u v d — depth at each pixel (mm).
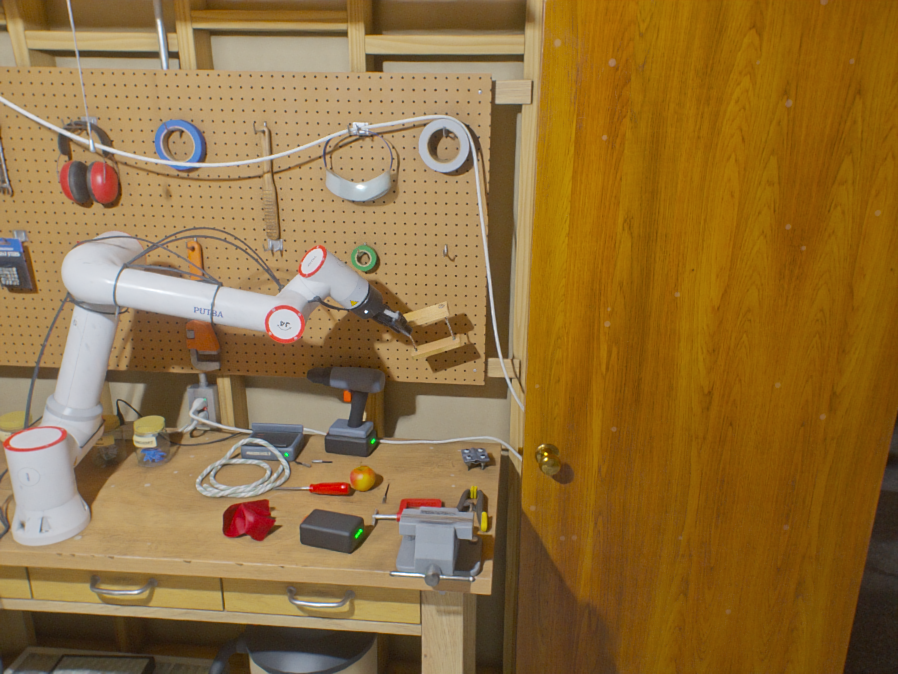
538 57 1740
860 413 1876
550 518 1978
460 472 1910
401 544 1594
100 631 2575
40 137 1890
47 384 2282
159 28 1785
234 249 1932
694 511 1969
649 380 1848
